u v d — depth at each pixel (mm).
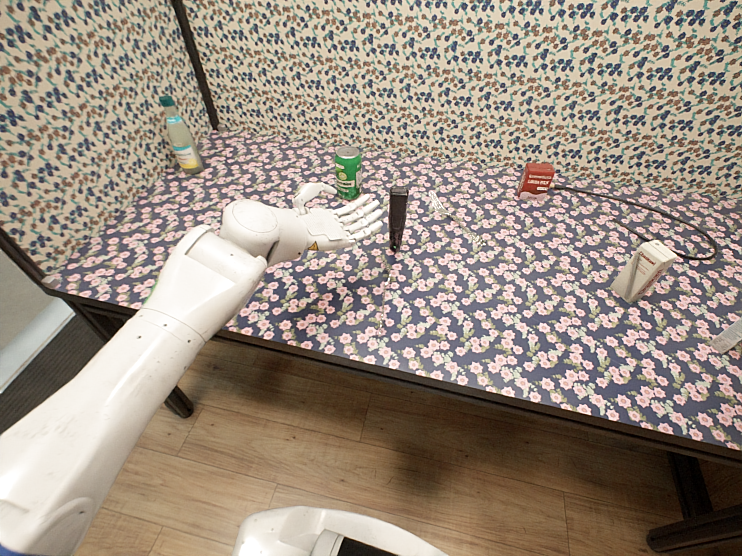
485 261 820
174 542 1062
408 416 1304
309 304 738
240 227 475
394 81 976
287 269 801
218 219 910
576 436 1263
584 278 788
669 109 869
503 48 863
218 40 1013
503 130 997
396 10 862
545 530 1085
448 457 1216
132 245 847
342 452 1224
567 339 687
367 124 1080
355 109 1057
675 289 769
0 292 1666
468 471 1188
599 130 938
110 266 803
